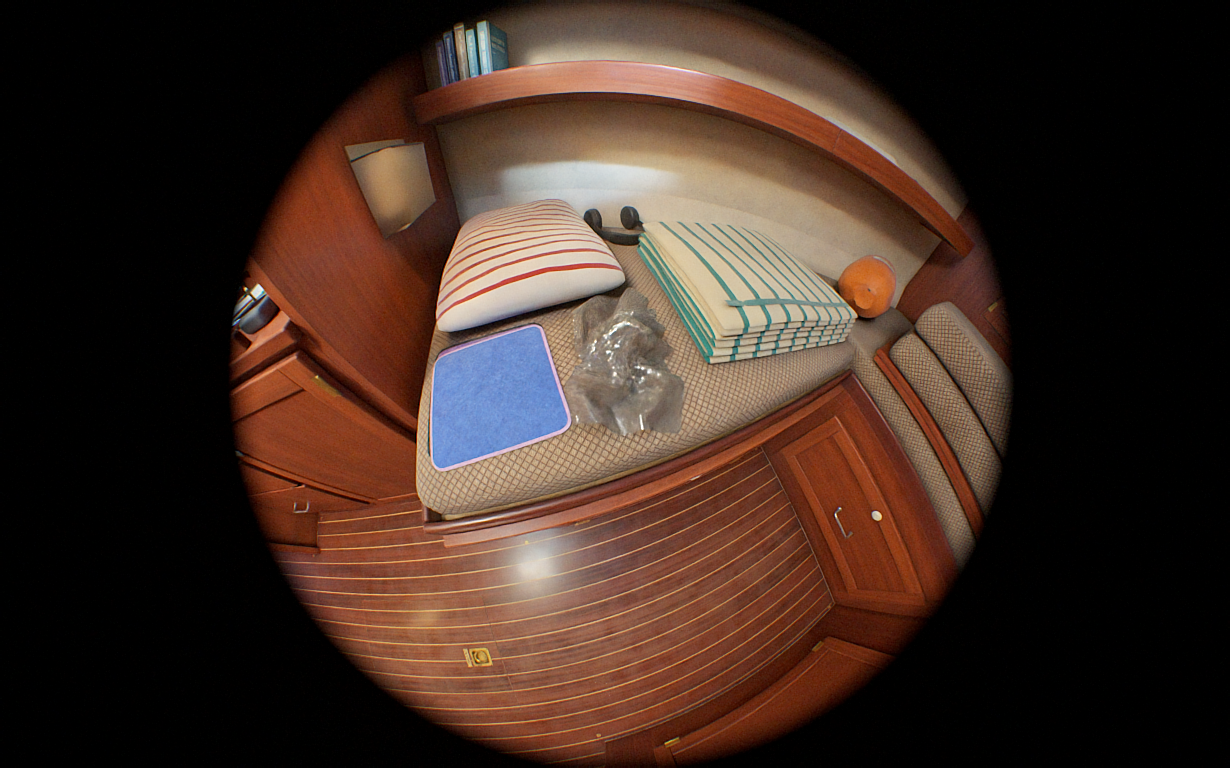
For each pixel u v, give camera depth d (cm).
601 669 42.0
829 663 26.2
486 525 27.2
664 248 42.8
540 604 53.6
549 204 45.6
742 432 36.4
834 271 69.9
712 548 67.2
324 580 35.1
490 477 24.7
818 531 61.5
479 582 54.5
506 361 33.3
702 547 67.5
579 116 43.5
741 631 48.8
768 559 63.6
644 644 47.9
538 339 36.1
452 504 23.2
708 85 25.4
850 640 29.3
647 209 66.9
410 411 30.4
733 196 60.6
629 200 65.2
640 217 68.8
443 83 22.6
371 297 23.4
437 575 52.5
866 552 40.7
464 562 57.5
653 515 74.0
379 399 24.8
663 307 43.4
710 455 37.9
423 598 46.3
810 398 41.5
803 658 34.1
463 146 46.0
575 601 55.5
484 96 26.0
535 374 32.4
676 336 39.2
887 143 27.9
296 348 12.8
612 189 62.9
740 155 49.1
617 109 41.9
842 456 51.8
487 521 26.2
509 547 63.4
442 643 38.5
